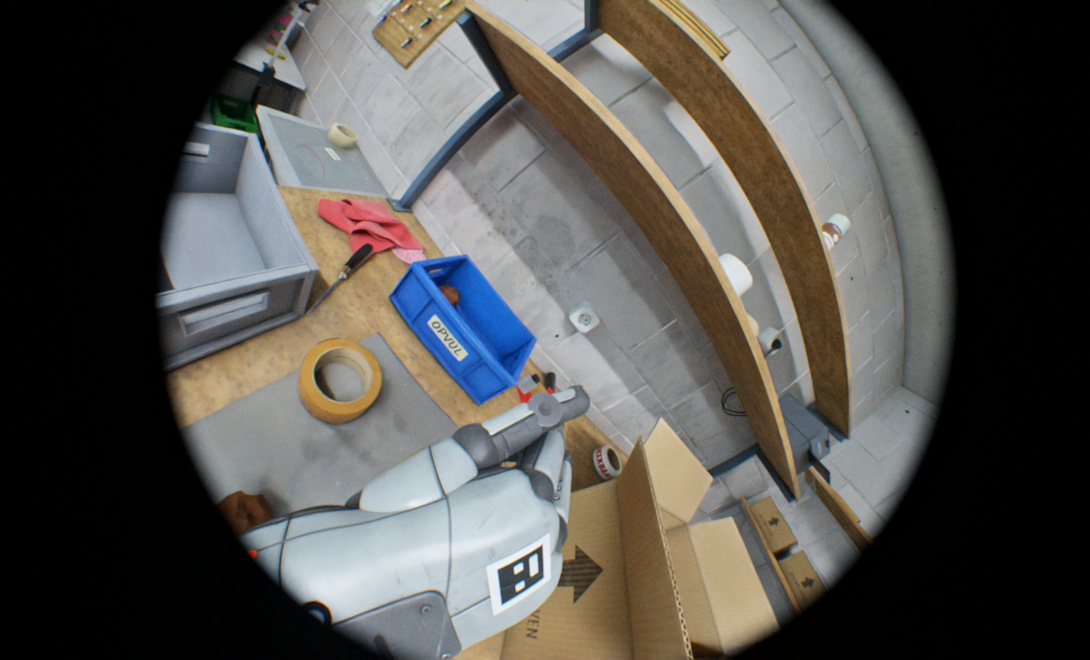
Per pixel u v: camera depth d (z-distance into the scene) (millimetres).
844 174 403
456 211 630
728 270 390
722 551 254
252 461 90
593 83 483
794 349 586
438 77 516
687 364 657
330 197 358
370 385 225
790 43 317
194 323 74
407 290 379
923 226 271
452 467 57
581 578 166
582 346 686
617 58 450
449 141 521
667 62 338
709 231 548
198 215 107
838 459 599
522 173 584
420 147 588
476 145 571
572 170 561
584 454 574
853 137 357
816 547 394
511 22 442
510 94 481
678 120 480
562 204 588
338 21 442
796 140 419
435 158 538
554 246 620
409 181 627
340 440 180
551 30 442
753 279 558
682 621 60
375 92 543
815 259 337
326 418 169
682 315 620
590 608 129
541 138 551
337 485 145
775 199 364
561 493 75
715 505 858
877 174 361
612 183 446
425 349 395
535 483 61
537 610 145
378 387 233
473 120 499
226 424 85
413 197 591
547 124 533
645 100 478
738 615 138
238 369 117
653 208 344
